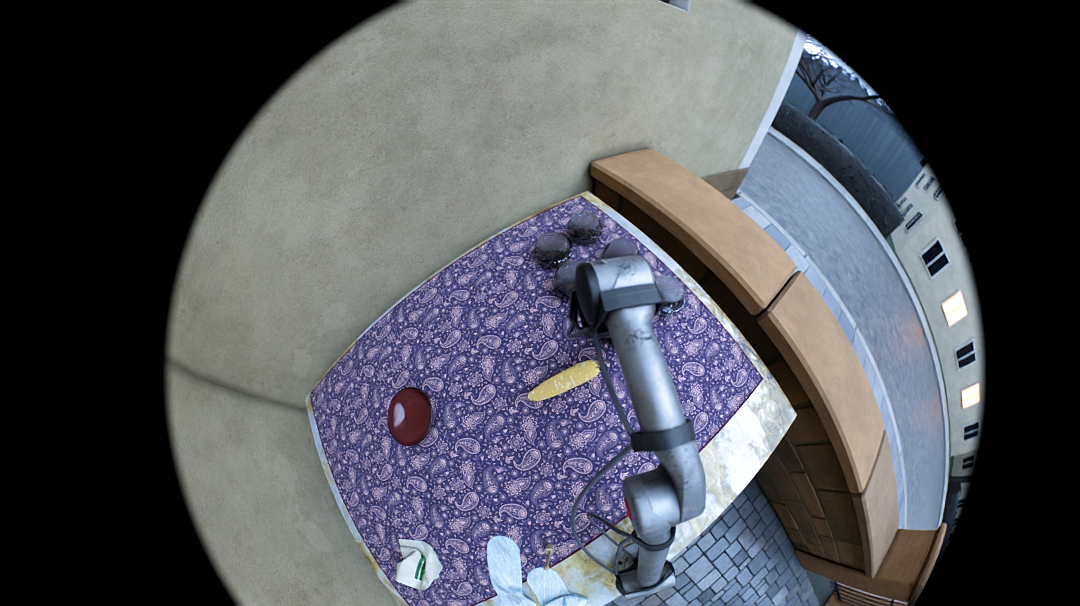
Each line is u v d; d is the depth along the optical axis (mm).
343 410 571
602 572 478
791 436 750
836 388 505
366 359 615
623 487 237
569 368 572
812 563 804
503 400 588
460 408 581
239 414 277
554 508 522
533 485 536
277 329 382
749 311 630
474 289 670
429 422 549
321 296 471
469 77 258
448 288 673
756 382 601
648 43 266
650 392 190
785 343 564
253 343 309
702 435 565
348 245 440
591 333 268
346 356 618
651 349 201
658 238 813
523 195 732
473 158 497
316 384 592
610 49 288
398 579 385
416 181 448
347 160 256
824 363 526
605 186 826
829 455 575
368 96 151
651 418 185
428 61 157
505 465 547
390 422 524
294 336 457
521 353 619
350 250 457
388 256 576
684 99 562
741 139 958
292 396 569
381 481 522
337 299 530
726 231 642
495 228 789
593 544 499
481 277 681
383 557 457
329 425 556
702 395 592
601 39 244
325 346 599
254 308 266
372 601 404
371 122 219
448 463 545
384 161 334
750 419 575
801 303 579
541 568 478
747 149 1097
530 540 500
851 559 465
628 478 231
